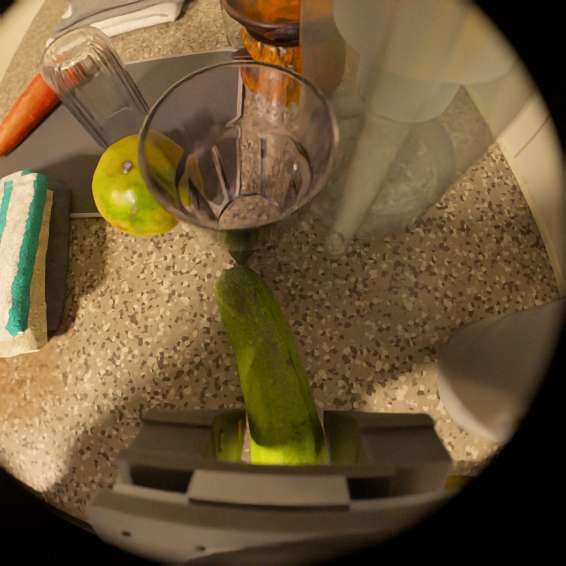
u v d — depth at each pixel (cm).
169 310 22.4
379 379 18.6
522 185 21.5
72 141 30.3
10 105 36.0
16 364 22.6
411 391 18.0
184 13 37.0
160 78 31.8
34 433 20.3
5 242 20.9
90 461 19.1
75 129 31.0
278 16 22.8
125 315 22.8
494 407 11.7
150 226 20.8
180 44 34.3
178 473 7.3
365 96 14.5
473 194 22.2
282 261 22.5
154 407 20.0
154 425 9.3
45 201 23.4
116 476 18.5
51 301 22.8
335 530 5.3
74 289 24.3
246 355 17.1
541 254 19.5
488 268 20.0
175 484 7.4
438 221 21.8
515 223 20.8
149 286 23.4
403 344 19.2
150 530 5.8
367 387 18.6
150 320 22.4
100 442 19.5
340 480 6.6
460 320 19.1
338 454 11.8
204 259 23.5
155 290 23.2
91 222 26.5
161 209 20.2
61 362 22.1
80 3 40.6
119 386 20.9
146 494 6.9
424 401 17.7
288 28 18.0
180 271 23.5
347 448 10.1
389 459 7.4
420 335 19.2
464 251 20.7
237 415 14.1
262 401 15.8
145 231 21.4
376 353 19.2
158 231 21.7
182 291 22.8
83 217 26.5
